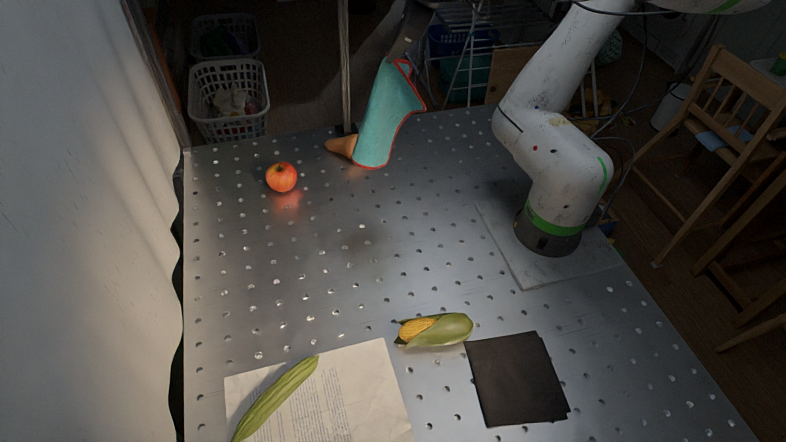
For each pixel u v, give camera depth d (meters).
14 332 0.367
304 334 0.849
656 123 2.823
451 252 0.996
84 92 0.619
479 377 0.801
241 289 0.907
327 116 2.762
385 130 0.900
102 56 0.726
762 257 2.013
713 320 1.933
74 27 0.643
